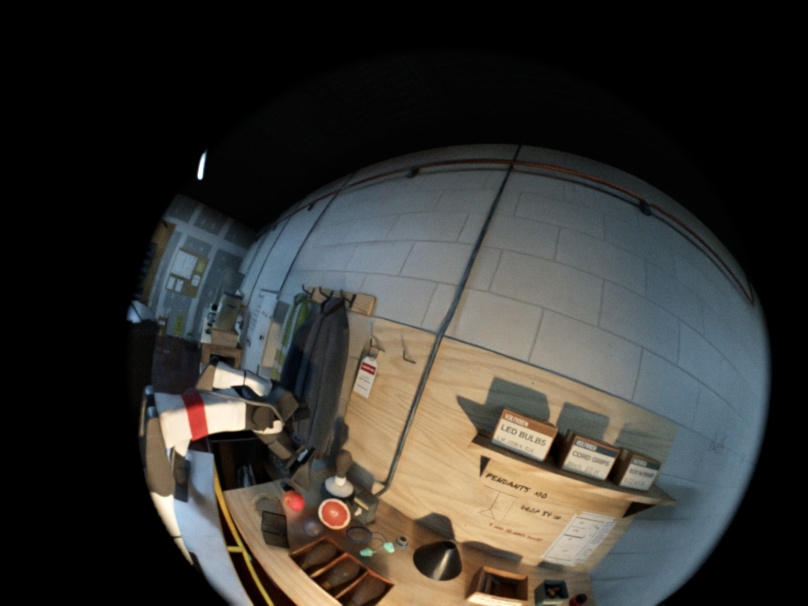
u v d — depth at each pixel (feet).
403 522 2.041
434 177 2.836
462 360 2.199
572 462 1.354
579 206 1.932
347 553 1.170
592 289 1.856
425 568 1.316
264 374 3.916
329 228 3.697
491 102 2.205
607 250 1.792
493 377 2.074
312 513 1.513
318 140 3.904
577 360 1.866
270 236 6.183
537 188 2.163
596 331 1.815
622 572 1.004
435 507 2.096
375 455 2.429
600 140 1.628
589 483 1.181
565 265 1.981
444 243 2.529
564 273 1.981
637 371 1.600
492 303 2.227
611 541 1.279
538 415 1.884
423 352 2.357
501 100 1.994
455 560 1.394
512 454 1.509
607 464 1.237
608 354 1.748
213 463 1.012
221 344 3.976
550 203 2.084
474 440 1.590
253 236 8.823
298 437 1.239
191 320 5.980
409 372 2.387
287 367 2.543
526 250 2.153
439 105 2.695
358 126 3.643
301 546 1.008
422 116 3.307
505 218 2.283
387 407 2.436
